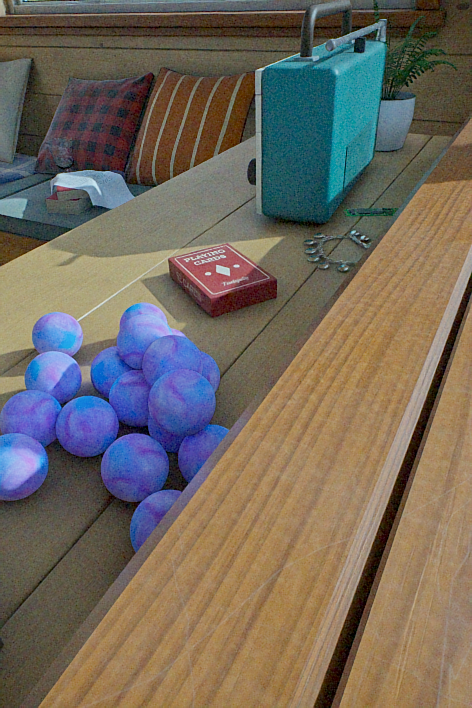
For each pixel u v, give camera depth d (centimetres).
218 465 10.3
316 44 151.9
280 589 8.1
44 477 28.1
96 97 183.2
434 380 12.7
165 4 175.0
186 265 47.2
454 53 137.4
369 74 60.8
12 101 202.3
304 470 10.1
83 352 39.9
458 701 6.8
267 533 9.0
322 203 55.6
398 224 19.9
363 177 72.3
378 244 18.4
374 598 8.0
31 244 162.6
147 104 189.1
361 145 64.6
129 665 7.3
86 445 29.1
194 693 7.0
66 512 27.7
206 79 168.1
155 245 55.8
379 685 7.0
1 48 206.9
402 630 7.6
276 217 58.8
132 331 31.5
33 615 23.2
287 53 157.0
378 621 7.7
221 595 8.1
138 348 31.3
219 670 7.2
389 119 78.9
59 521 27.3
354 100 56.5
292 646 7.4
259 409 11.6
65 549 26.0
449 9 132.9
